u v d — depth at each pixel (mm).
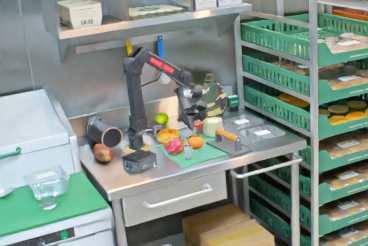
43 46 2666
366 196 3112
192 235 3020
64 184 2336
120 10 2581
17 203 2198
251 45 2993
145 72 2944
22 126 2403
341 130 2720
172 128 2735
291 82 2836
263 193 3255
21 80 2664
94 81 2832
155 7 2750
